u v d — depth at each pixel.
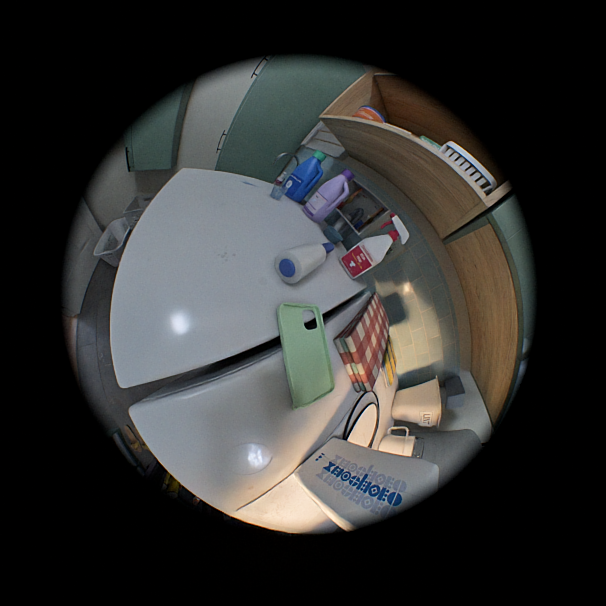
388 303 0.464
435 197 0.109
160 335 0.060
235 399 0.081
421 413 0.120
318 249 0.208
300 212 0.398
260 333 0.137
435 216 0.164
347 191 0.291
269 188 0.374
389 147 0.098
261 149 0.433
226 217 0.176
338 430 0.111
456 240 0.118
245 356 0.212
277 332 0.152
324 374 0.154
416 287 0.345
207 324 0.102
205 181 0.174
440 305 0.258
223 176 0.236
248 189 0.276
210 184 0.182
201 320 0.099
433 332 0.285
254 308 0.147
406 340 0.398
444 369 0.205
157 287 0.071
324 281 0.266
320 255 0.209
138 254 0.053
